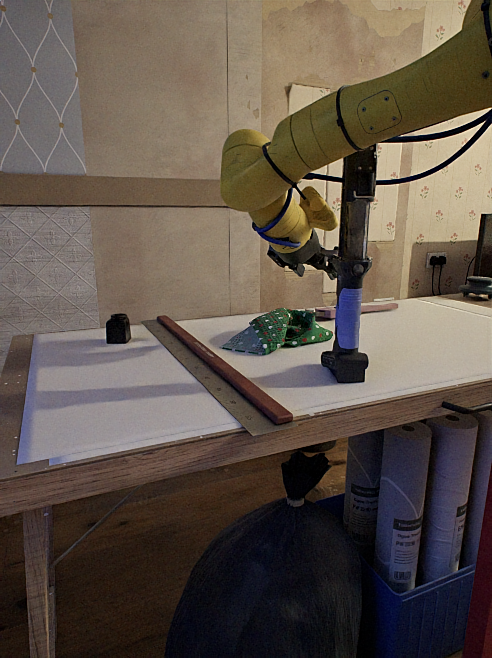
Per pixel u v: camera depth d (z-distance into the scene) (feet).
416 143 8.036
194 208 5.754
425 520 3.384
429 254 8.729
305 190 2.399
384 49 7.358
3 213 4.937
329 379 2.218
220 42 5.409
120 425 1.743
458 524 3.305
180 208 5.684
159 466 1.608
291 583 2.639
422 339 2.908
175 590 3.949
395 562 3.212
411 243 8.524
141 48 5.092
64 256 5.281
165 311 5.923
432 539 3.367
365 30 7.150
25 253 5.113
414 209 8.363
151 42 5.117
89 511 4.982
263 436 1.757
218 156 5.719
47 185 5.008
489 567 2.194
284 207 2.072
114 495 5.261
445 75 1.333
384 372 2.315
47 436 1.659
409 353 2.623
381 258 8.331
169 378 2.231
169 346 2.741
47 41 4.731
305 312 3.074
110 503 5.118
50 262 5.237
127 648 3.430
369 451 3.401
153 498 5.206
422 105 1.417
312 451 6.181
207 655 2.606
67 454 1.537
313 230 2.418
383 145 7.774
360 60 7.235
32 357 2.548
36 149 4.918
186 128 5.486
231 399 1.973
